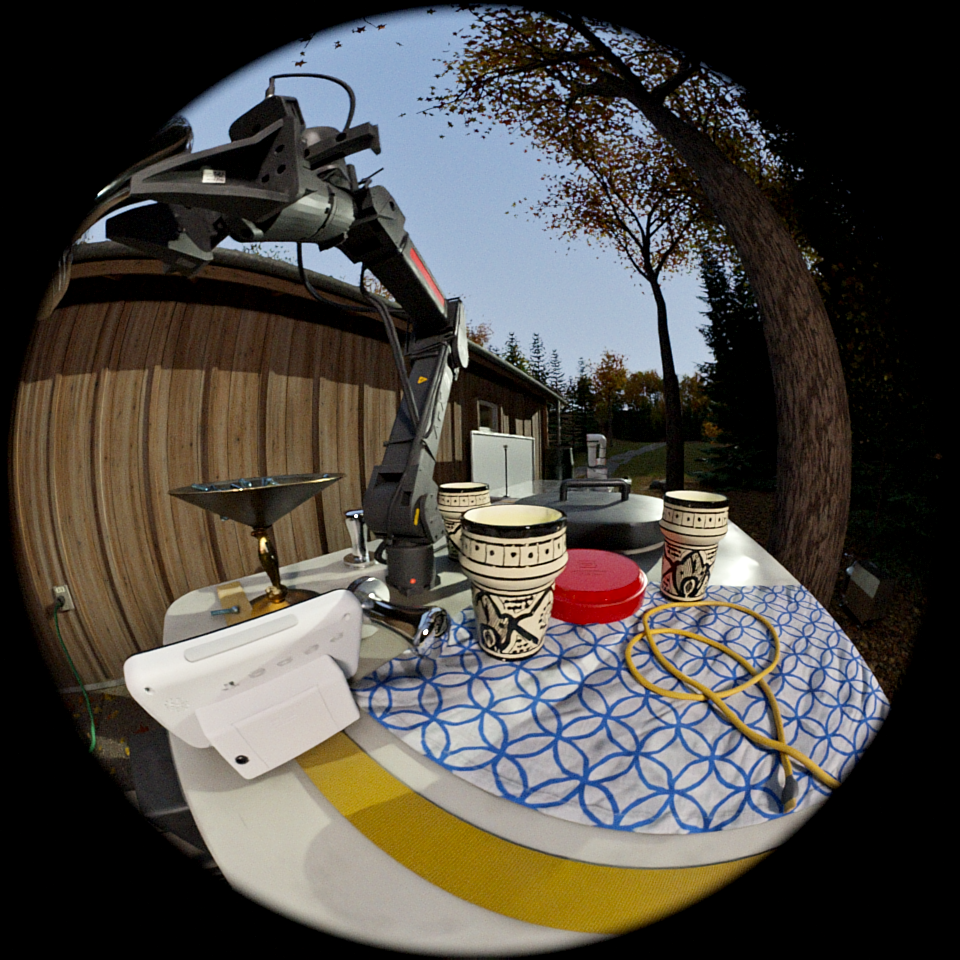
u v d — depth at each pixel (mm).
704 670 125
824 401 493
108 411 434
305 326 1518
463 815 61
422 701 142
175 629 134
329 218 118
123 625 419
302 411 1607
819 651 63
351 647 138
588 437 3026
